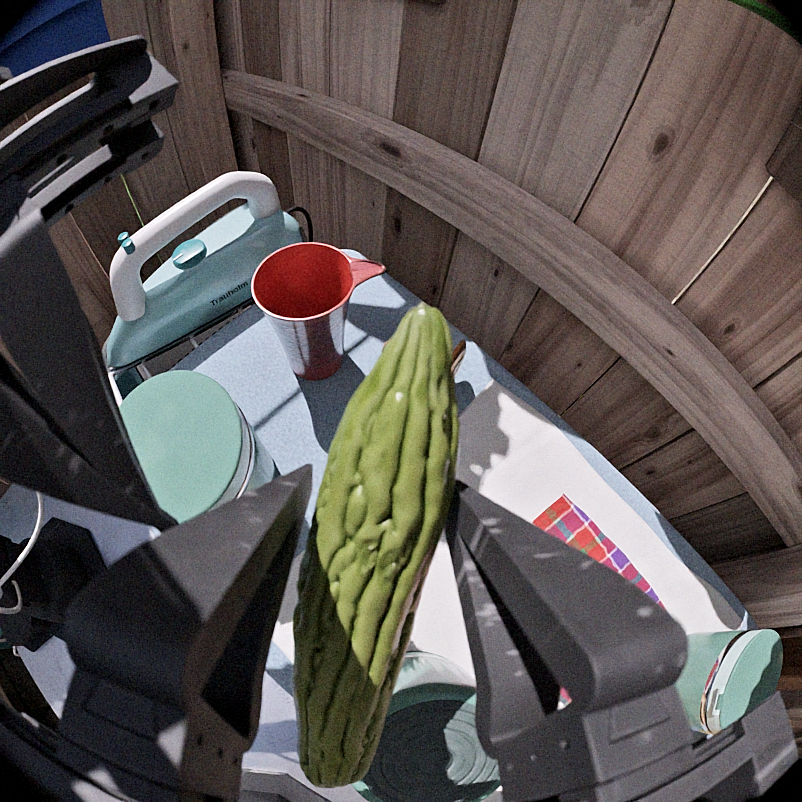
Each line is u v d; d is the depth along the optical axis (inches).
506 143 14.43
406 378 3.21
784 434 11.56
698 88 6.89
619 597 2.08
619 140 10.74
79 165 2.79
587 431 23.54
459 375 15.74
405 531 3.32
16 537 16.13
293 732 14.65
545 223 14.65
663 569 12.80
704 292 12.12
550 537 2.95
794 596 9.65
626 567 12.52
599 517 13.65
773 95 4.73
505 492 13.84
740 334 11.69
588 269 14.53
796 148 5.09
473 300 23.71
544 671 2.72
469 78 12.92
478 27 10.52
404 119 17.06
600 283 14.53
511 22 9.68
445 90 14.18
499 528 3.11
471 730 6.62
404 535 3.32
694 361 13.02
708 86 6.53
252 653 2.57
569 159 12.93
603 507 13.83
